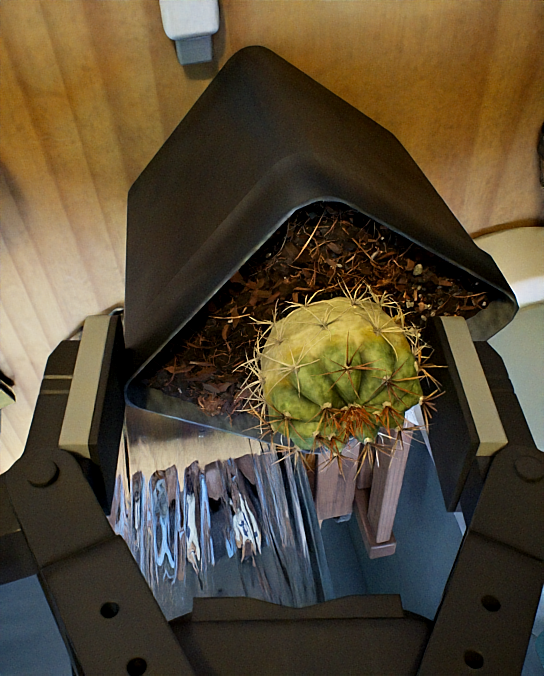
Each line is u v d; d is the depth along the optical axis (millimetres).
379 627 107
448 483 147
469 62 192
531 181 231
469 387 143
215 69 179
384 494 850
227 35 173
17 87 172
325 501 975
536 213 242
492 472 127
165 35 170
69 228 207
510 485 125
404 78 192
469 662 101
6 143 182
